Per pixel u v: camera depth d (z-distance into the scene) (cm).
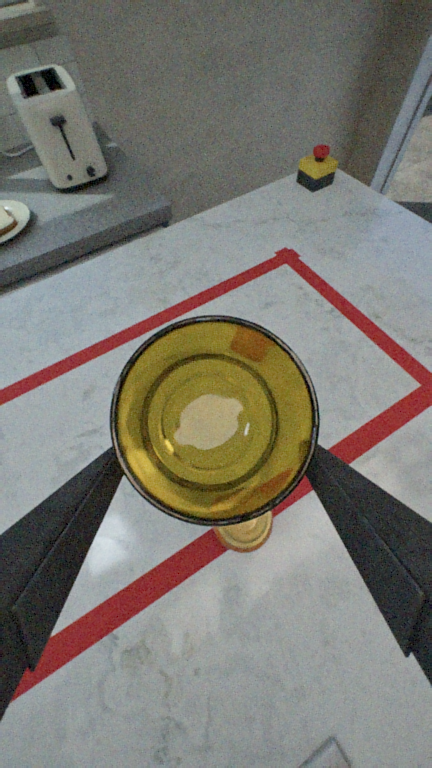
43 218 75.9
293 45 115.5
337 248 63.7
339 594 34.9
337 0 111.3
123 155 89.3
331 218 68.7
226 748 29.5
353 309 55.3
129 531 39.5
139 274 63.4
